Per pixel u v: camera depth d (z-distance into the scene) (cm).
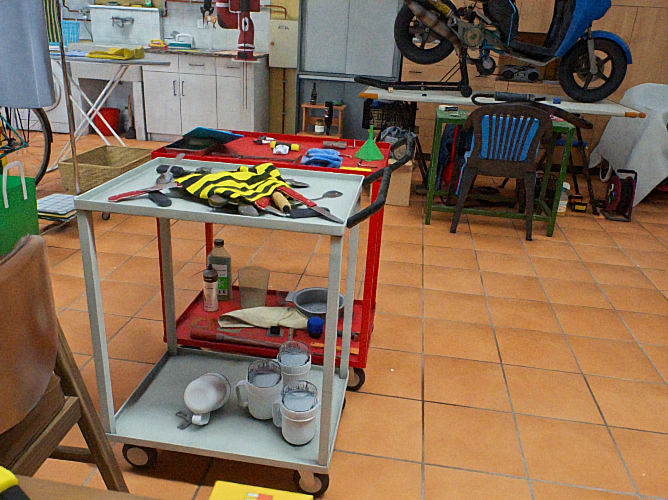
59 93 556.0
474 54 505.2
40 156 483.8
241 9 482.1
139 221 346.9
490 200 432.0
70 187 358.6
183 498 150.2
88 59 391.9
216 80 532.0
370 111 419.6
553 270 309.8
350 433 177.6
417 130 430.6
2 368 89.5
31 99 277.6
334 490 155.5
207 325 210.1
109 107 588.5
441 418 186.9
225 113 542.1
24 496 35.5
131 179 151.4
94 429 132.7
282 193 141.8
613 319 259.5
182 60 530.0
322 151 171.3
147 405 165.6
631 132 451.8
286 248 318.8
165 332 197.1
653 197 466.5
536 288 286.6
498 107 322.3
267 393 157.0
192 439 153.4
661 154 420.3
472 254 325.6
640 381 213.7
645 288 294.4
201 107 543.5
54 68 549.9
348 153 196.5
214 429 157.5
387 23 508.0
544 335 242.2
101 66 542.1
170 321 185.1
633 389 208.3
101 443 134.5
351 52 521.6
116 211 126.0
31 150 502.1
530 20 488.7
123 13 569.8
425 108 528.4
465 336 237.8
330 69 531.7
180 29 576.0
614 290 289.5
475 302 268.1
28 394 96.6
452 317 252.9
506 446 175.9
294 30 547.1
